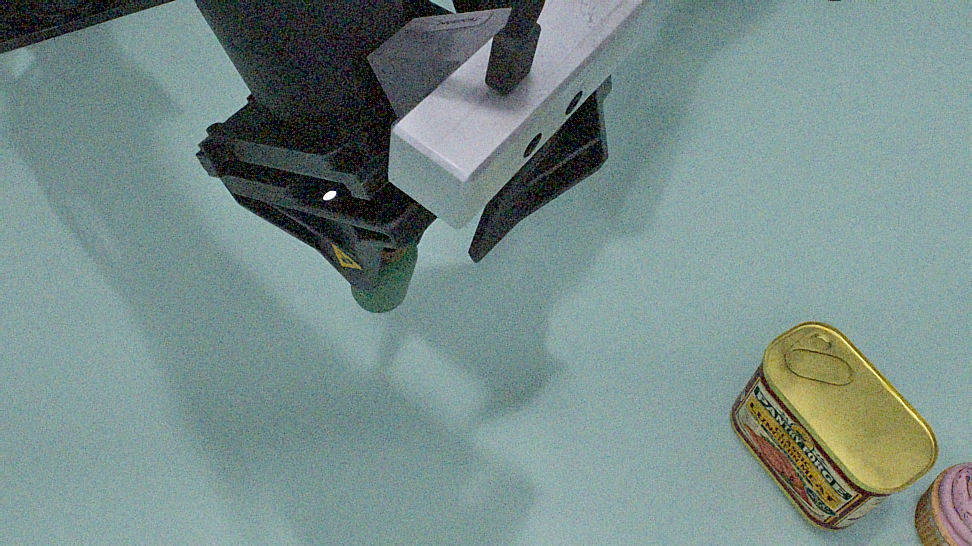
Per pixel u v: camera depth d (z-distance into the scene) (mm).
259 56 267
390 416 548
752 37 770
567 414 556
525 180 389
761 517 526
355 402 552
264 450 531
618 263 625
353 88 275
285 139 281
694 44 760
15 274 590
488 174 214
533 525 515
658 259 629
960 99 741
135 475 518
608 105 713
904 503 536
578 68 228
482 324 590
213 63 713
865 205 669
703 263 629
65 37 720
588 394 565
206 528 503
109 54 712
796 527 523
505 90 217
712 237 643
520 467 535
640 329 595
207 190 640
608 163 677
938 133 716
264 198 311
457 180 207
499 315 595
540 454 540
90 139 661
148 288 590
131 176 643
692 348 589
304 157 272
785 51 762
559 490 528
